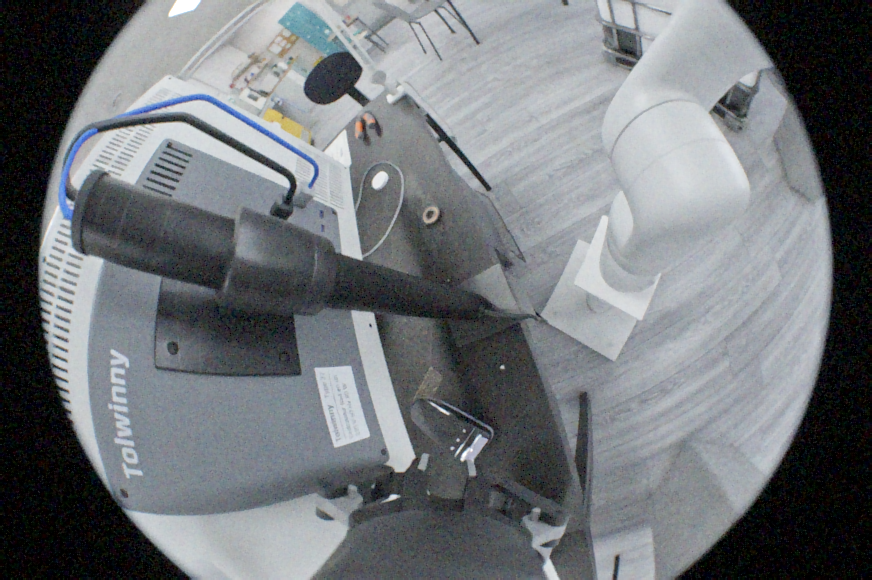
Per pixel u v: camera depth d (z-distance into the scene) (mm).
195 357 83
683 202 73
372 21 3358
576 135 986
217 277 77
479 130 1321
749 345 357
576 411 765
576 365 819
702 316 549
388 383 229
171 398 61
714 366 462
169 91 101
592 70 958
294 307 106
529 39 1258
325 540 82
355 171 570
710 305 533
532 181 1082
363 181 537
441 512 52
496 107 1289
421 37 2145
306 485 96
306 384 142
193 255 65
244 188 163
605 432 669
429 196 413
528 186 1090
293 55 3424
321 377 154
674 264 663
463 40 1673
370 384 211
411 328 376
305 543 71
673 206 79
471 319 290
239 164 185
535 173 1081
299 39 3130
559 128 1043
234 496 57
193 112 136
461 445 264
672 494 294
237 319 118
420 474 120
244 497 61
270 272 89
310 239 111
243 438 86
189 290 95
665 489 355
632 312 308
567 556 136
